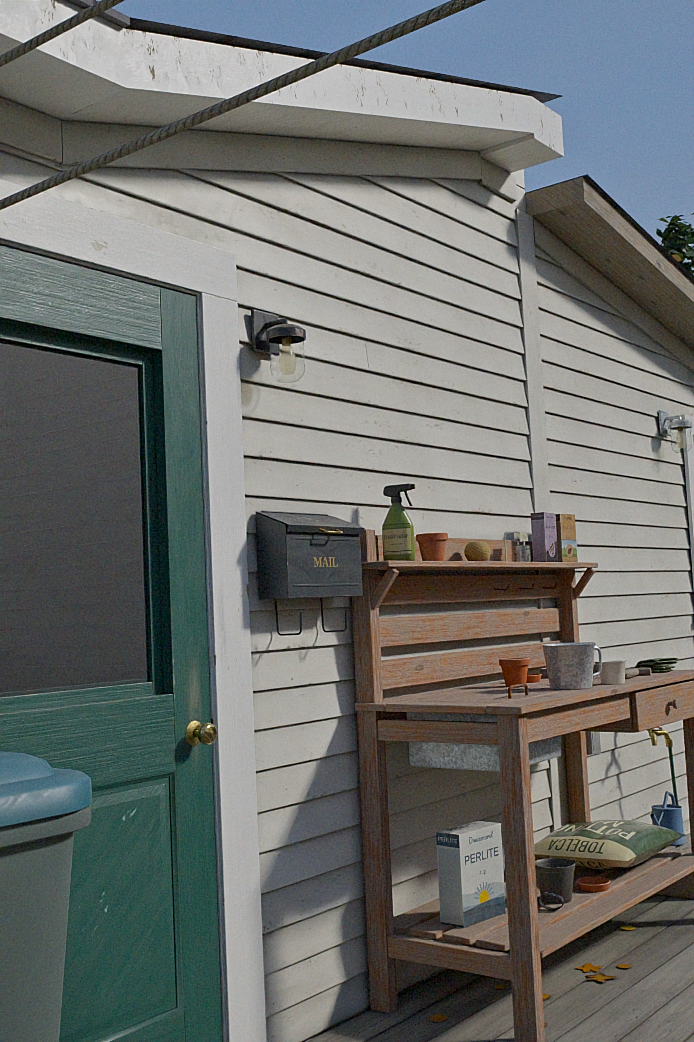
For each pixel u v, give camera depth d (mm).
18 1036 1494
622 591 4935
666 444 5506
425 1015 3219
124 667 2746
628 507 5081
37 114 2609
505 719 3041
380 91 3336
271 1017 2986
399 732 3264
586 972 3524
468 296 4118
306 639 3223
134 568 2799
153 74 2595
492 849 3356
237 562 3003
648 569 5177
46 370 2638
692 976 3439
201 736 2791
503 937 3134
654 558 5260
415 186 3901
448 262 4027
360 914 3314
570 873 3460
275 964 3004
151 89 2586
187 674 2844
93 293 2710
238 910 2892
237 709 2954
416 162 3891
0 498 2508
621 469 5044
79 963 2515
